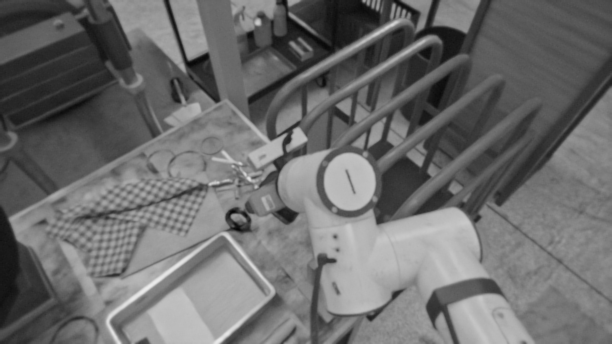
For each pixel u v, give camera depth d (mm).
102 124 1507
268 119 1242
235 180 909
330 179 425
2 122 1258
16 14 1221
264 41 2071
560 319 1527
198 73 1999
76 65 926
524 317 1531
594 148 1985
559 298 1571
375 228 460
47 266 825
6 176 1376
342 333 745
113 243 844
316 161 440
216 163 969
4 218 638
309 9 2298
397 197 1828
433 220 470
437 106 1943
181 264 757
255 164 559
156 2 2722
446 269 426
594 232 1729
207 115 1058
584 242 1703
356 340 1488
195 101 1571
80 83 960
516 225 1750
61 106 964
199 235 855
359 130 1097
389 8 1679
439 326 416
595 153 1967
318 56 2064
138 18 2622
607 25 1112
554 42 1245
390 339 1489
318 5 2320
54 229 870
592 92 1220
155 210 877
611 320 1524
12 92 874
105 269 811
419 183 1870
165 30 2549
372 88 2045
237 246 775
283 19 2082
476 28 1406
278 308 771
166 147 998
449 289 409
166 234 857
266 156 566
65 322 761
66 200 913
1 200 1322
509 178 1685
